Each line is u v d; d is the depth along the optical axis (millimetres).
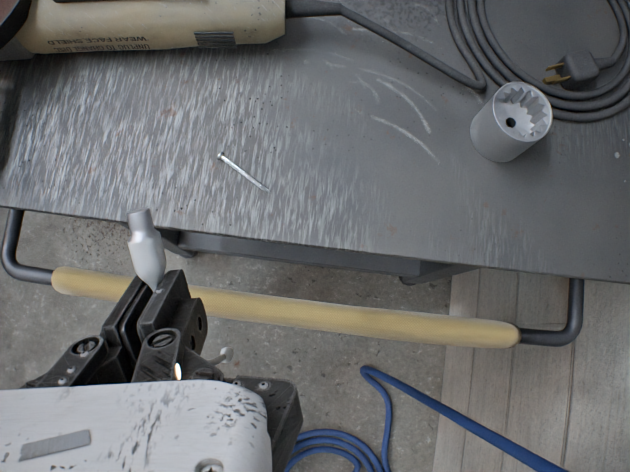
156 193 375
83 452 93
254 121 388
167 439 96
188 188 377
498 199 382
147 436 97
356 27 407
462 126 393
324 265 1059
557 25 415
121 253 1261
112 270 1252
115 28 349
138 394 113
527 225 379
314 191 379
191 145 383
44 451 93
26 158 377
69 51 377
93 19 342
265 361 1222
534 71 405
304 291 1257
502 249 375
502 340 442
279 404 125
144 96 390
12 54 372
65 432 99
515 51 408
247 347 1227
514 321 858
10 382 1187
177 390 113
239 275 1260
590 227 380
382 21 409
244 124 387
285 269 1266
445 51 405
